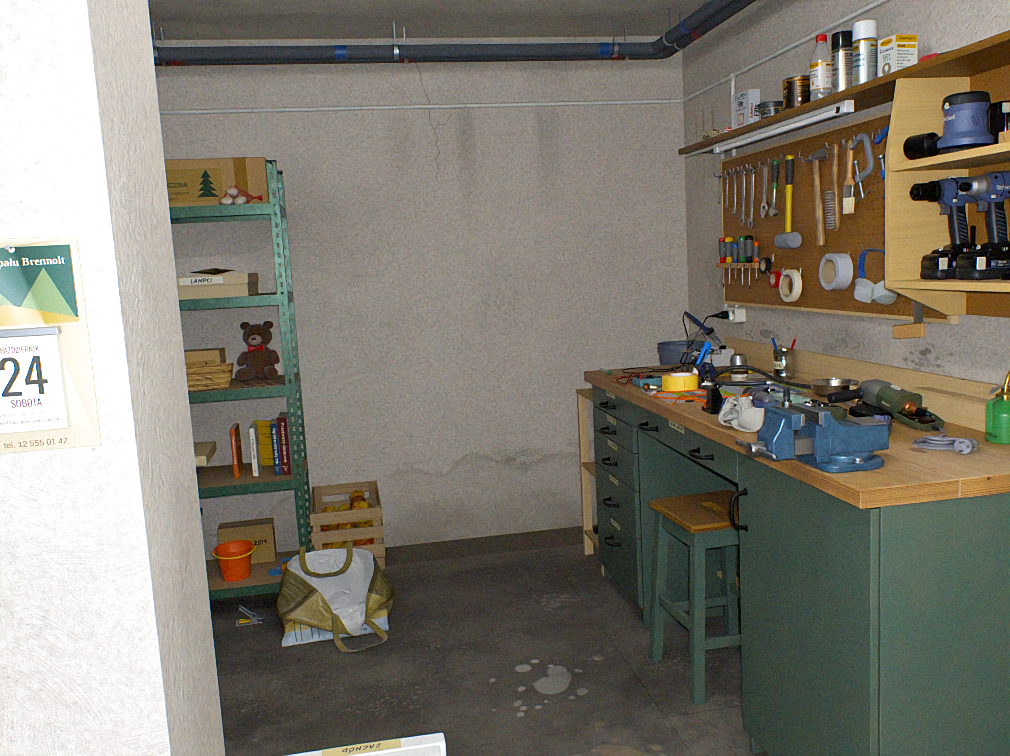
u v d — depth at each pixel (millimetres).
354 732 2603
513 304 3998
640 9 3519
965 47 1924
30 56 1025
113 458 1096
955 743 1801
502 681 2870
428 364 3961
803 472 1890
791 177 2985
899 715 1768
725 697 2691
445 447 4022
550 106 3920
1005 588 1777
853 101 2450
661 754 2404
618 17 3621
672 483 3191
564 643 3128
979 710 1802
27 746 1120
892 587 1729
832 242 2842
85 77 1038
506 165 3916
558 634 3206
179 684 1237
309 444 3907
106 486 1099
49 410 1060
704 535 2627
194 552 1418
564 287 4032
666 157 4046
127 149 1174
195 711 1331
